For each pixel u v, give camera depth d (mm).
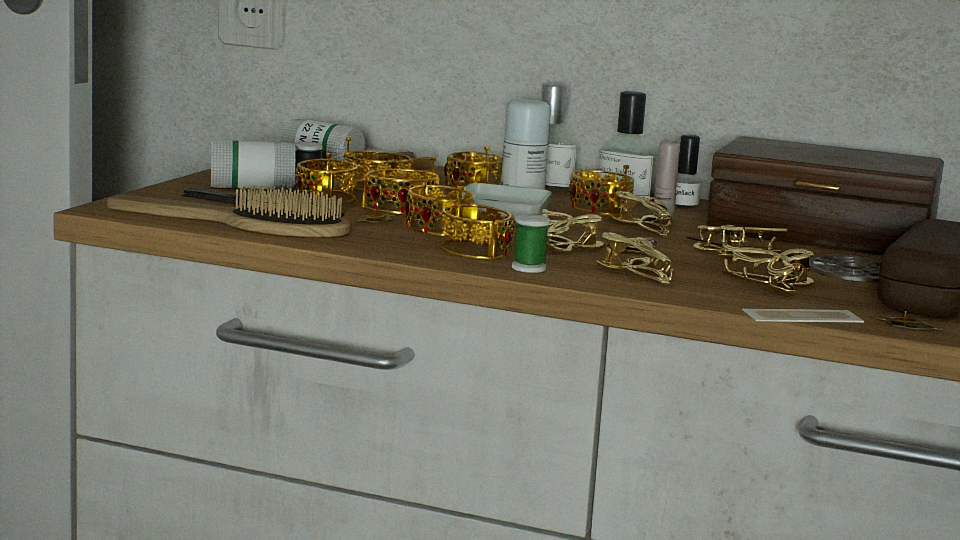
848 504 1137
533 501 1228
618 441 1191
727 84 1538
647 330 1147
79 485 1384
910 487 1118
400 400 1251
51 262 1577
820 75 1504
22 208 1577
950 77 1462
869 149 1503
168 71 1760
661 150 1440
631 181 1456
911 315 1151
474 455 1238
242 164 1440
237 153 1441
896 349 1085
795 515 1154
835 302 1176
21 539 1669
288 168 1449
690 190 1504
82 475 1381
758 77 1526
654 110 1570
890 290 1150
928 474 1112
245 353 1293
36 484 1645
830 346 1101
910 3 1461
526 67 1608
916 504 1119
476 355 1219
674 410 1170
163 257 1303
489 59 1621
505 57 1614
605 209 1480
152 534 1367
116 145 1805
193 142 1768
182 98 1761
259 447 1308
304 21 1687
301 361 1276
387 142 1682
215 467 1329
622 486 1198
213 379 1310
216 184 1449
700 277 1228
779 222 1378
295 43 1696
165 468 1347
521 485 1229
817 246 1374
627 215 1407
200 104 1754
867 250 1356
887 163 1387
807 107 1515
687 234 1389
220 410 1314
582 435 1201
